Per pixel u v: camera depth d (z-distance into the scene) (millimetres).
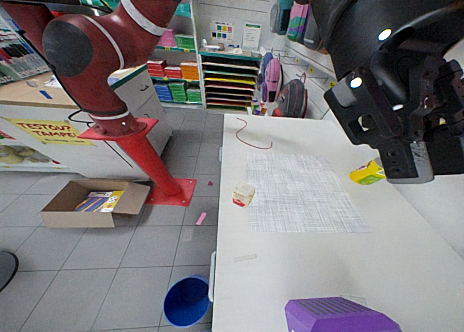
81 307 800
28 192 1220
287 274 290
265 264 299
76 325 755
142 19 387
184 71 1992
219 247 312
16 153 1271
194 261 994
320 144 623
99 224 969
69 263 925
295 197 418
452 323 263
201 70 1856
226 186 425
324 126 739
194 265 979
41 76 837
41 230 1037
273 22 1190
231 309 248
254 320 242
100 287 862
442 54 110
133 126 621
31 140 865
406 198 463
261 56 1817
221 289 265
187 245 1058
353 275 300
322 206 406
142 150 743
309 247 330
